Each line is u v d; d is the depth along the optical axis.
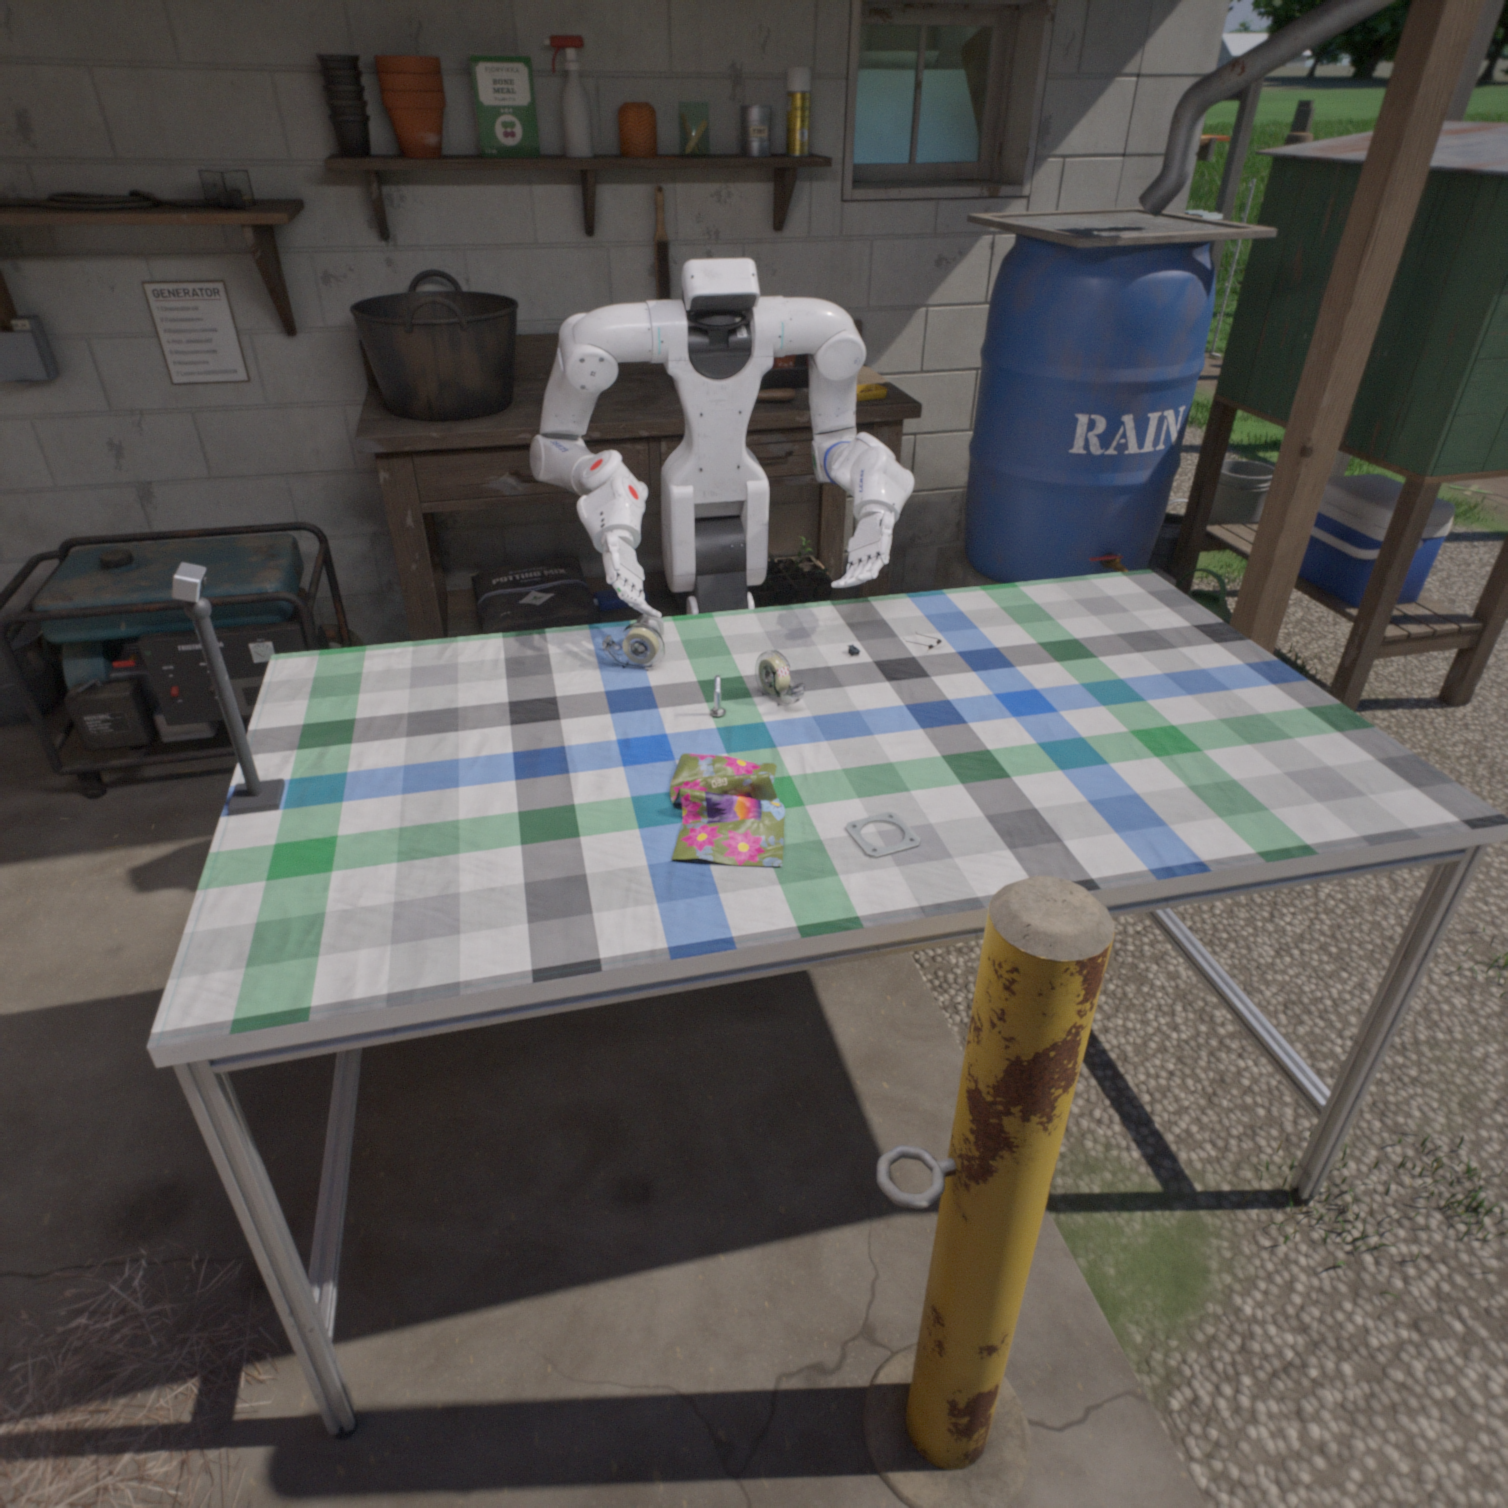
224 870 1.244
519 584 3.163
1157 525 2.914
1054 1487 1.425
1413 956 1.472
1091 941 0.930
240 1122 1.137
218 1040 1.033
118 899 2.419
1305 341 3.042
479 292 2.866
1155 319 2.533
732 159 2.780
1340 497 3.131
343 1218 1.538
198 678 2.627
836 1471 1.438
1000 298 2.708
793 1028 2.098
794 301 1.887
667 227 3.010
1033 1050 0.987
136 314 2.813
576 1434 1.475
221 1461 1.447
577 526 3.410
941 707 1.578
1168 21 3.053
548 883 1.227
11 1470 1.444
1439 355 2.632
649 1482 1.426
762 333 1.869
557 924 1.167
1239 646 1.754
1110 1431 1.484
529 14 2.678
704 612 2.141
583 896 1.207
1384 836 1.315
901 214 3.148
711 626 1.809
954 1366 1.302
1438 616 3.089
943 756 1.463
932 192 3.134
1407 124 2.166
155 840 2.604
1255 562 2.739
